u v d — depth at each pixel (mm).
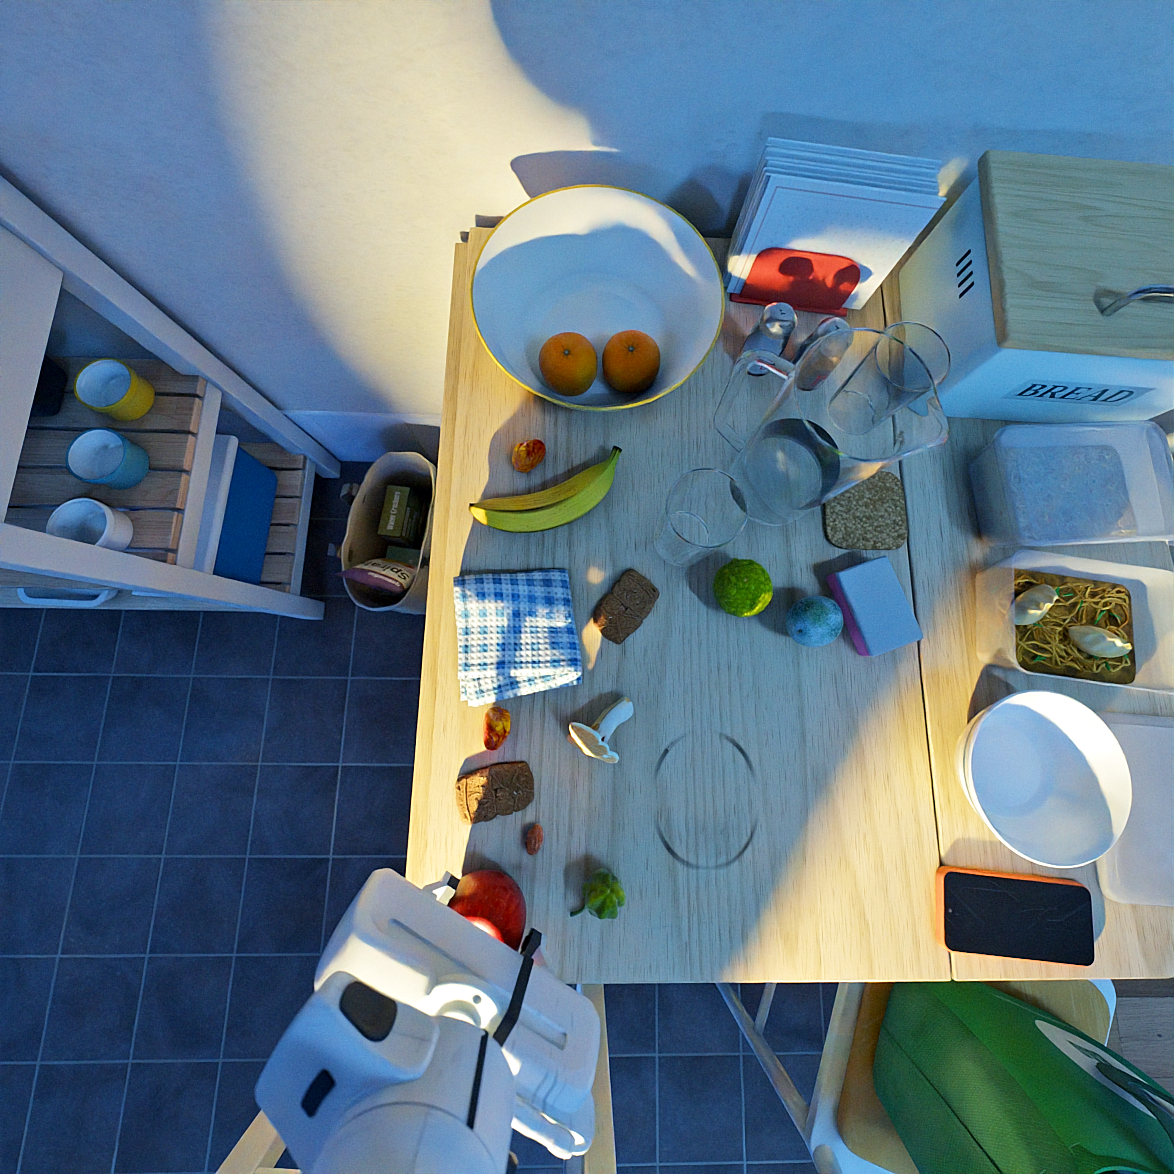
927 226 603
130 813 1139
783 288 558
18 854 1116
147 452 811
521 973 348
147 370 837
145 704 1183
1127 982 1152
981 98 467
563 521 499
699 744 490
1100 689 516
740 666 505
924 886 474
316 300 741
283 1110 244
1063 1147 463
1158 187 462
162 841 1131
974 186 478
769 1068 839
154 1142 1029
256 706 1191
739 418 555
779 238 501
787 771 489
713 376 564
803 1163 1065
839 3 402
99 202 587
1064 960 458
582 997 369
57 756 1155
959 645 518
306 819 1150
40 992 1069
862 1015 707
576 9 408
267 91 470
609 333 556
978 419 567
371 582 951
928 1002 650
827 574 526
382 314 768
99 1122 1032
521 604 484
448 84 462
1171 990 1153
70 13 415
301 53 440
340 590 1249
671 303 546
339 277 696
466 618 481
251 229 620
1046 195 455
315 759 1175
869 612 492
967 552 537
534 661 477
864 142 508
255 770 1166
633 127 497
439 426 1110
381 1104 226
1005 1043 560
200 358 824
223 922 1106
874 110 479
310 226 615
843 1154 687
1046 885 470
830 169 449
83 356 886
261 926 1107
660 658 504
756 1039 906
